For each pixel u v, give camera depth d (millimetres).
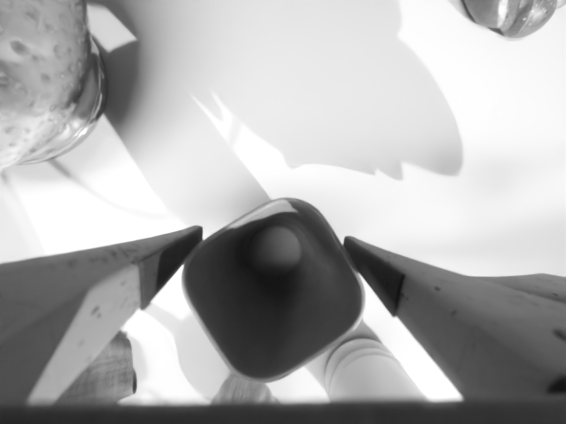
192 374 174
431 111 194
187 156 176
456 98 196
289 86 184
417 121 193
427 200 192
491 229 197
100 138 171
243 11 181
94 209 170
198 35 178
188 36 178
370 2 190
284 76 183
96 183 170
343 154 187
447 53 196
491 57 199
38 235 167
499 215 198
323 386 183
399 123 191
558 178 203
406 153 191
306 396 182
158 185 174
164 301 173
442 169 194
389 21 192
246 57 181
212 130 178
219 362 176
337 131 187
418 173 192
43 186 167
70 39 101
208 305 88
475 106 197
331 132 186
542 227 201
